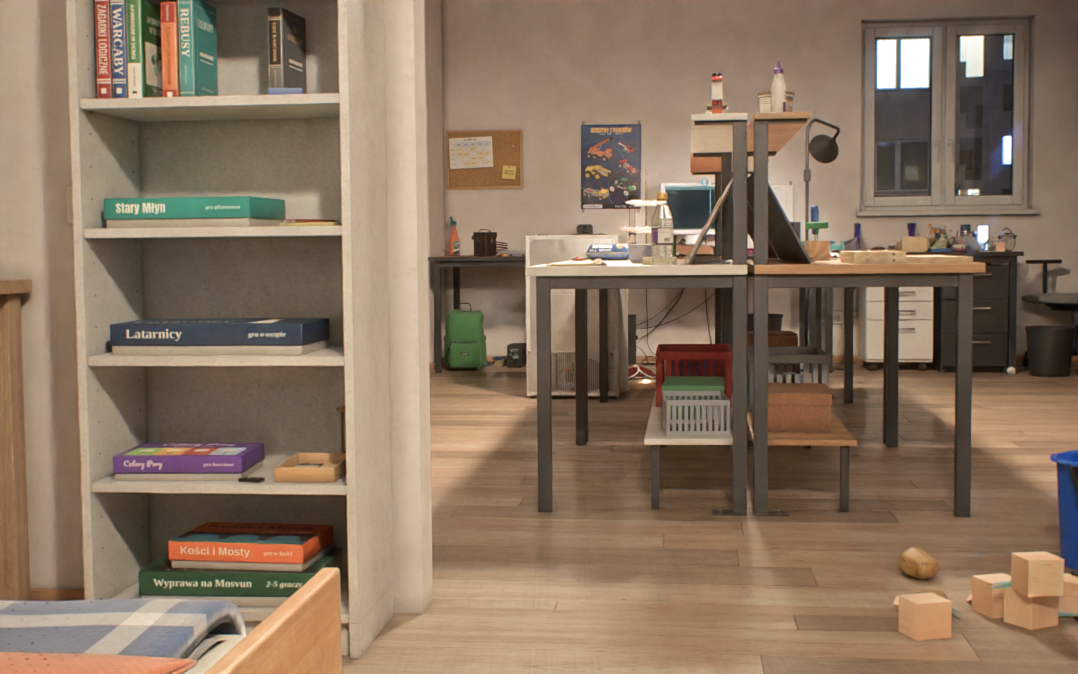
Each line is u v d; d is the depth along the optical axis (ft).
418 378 9.887
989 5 30.009
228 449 9.380
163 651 3.659
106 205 9.081
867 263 13.277
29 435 10.262
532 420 21.024
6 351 9.893
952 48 30.484
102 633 3.825
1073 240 30.129
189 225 9.015
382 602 9.600
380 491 9.546
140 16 8.976
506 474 16.064
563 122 31.260
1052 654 8.858
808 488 14.951
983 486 14.960
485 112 31.453
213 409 9.952
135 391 9.800
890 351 17.835
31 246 10.162
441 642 9.265
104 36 9.042
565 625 9.652
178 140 9.850
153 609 4.019
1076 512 11.071
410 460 9.933
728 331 18.062
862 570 11.181
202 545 9.188
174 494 10.029
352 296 8.766
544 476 13.752
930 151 30.799
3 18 10.072
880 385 25.662
